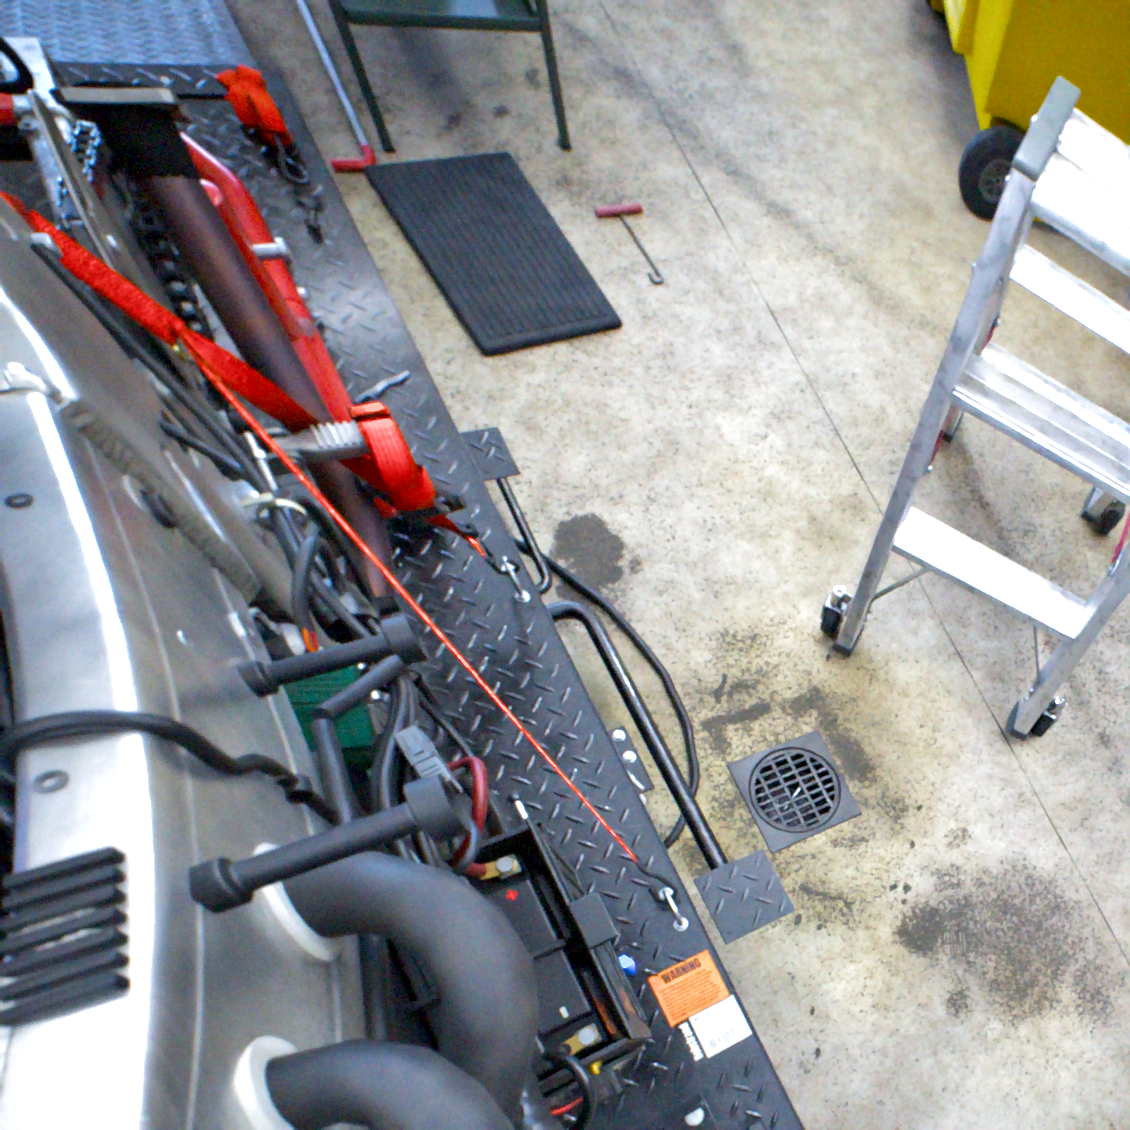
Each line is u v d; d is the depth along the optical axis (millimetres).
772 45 1822
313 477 734
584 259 1486
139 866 208
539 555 1174
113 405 367
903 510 1153
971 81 1814
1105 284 1998
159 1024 189
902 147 1878
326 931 275
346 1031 282
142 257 643
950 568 1229
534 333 1385
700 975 996
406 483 670
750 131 1723
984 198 1846
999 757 1497
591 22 1653
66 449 294
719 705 1333
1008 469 1709
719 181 1653
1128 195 899
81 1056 178
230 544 417
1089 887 1486
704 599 1378
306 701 389
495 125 1500
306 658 342
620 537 1356
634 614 1326
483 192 1427
